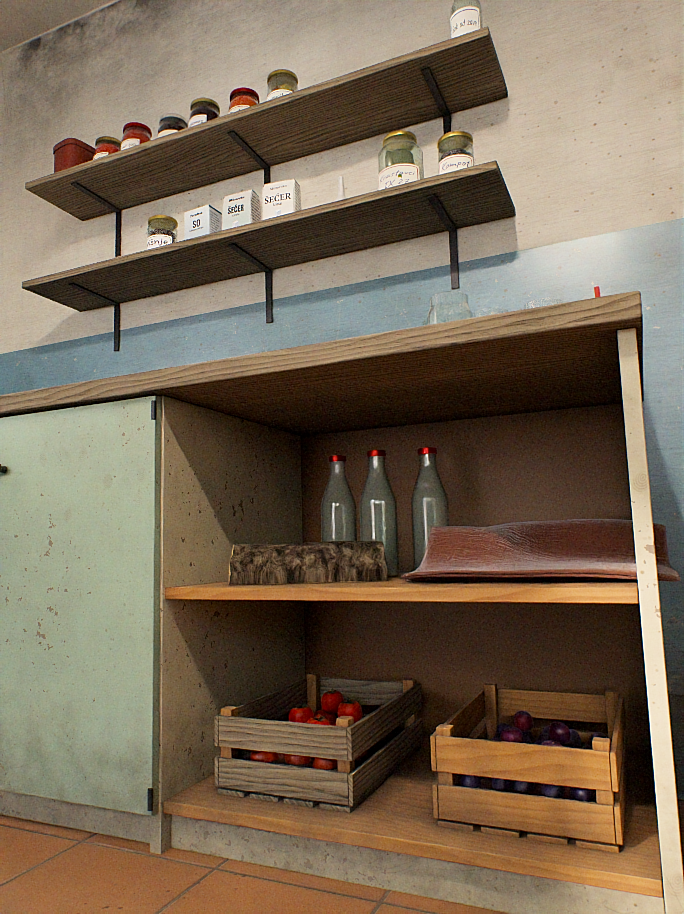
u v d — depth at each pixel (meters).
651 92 1.576
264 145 1.893
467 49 1.546
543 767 1.024
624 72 1.607
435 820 1.102
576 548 1.235
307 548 1.323
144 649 1.242
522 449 1.587
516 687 1.535
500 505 1.594
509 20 1.742
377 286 1.816
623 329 0.978
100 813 1.307
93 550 1.318
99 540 1.315
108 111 2.312
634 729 1.428
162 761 1.230
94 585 1.308
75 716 1.293
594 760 0.996
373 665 1.682
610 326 0.969
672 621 1.441
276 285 1.951
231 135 1.835
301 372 1.177
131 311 2.171
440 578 1.230
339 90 1.673
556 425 1.561
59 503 1.369
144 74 2.260
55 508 1.372
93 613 1.301
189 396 1.337
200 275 1.984
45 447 1.402
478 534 1.249
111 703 1.260
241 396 1.349
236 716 1.282
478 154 1.737
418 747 1.487
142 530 1.274
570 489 1.533
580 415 1.541
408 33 1.860
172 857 1.195
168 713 1.255
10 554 1.411
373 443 1.746
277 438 1.719
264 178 1.999
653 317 1.522
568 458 1.542
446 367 1.169
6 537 1.421
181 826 1.229
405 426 1.715
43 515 1.384
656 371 1.507
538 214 1.656
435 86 1.661
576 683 1.484
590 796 1.028
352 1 1.948
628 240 1.562
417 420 1.661
